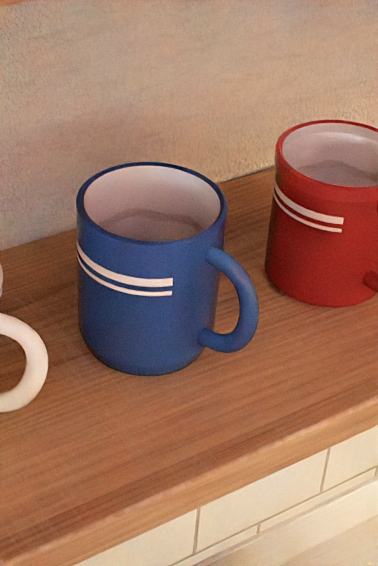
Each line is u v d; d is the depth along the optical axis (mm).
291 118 819
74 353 655
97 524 557
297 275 696
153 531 997
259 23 752
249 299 598
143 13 695
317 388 644
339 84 828
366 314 701
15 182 711
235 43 750
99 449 596
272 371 653
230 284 716
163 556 1028
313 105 825
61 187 734
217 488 598
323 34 791
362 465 1142
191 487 584
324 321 693
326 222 665
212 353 663
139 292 599
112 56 700
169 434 608
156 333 617
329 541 1174
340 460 1112
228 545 1081
